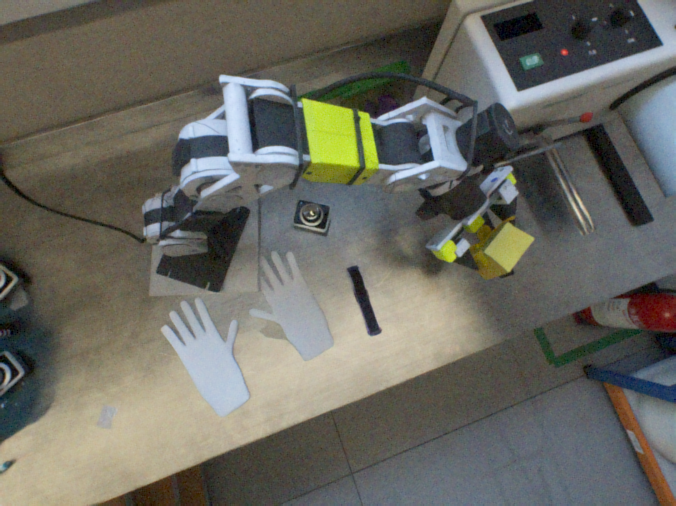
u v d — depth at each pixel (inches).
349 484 48.56
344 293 22.51
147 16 16.96
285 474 48.49
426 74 21.49
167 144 24.05
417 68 26.01
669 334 52.76
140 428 20.49
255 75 22.93
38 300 21.68
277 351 21.64
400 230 23.49
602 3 16.40
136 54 18.78
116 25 16.85
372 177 12.42
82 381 20.87
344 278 22.70
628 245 23.91
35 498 19.58
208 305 22.03
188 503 45.11
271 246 22.93
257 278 21.92
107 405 20.66
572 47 15.85
